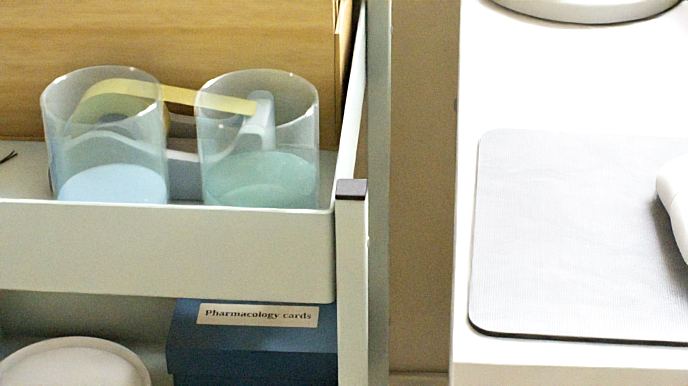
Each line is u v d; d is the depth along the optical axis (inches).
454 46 51.54
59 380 48.96
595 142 33.17
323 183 39.28
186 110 40.24
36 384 48.78
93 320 50.49
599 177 31.95
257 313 46.96
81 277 35.17
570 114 34.52
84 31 39.07
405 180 54.80
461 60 36.77
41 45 39.40
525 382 27.24
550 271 29.11
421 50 51.72
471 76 36.06
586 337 27.42
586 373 27.03
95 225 34.27
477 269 29.18
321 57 39.04
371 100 44.26
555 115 34.48
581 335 27.42
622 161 32.49
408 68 52.16
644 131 33.86
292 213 33.69
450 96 52.67
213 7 38.42
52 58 39.60
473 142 33.48
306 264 34.47
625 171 32.15
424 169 54.47
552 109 34.71
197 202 38.55
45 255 34.88
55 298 50.06
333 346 45.57
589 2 38.02
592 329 27.56
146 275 34.99
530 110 34.68
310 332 46.15
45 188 39.15
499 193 31.45
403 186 54.96
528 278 28.92
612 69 36.35
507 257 29.51
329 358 45.43
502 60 36.74
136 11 38.64
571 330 27.55
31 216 34.26
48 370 49.36
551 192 31.47
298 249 34.24
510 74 36.14
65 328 50.79
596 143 33.13
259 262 34.53
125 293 35.35
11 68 39.86
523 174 32.07
